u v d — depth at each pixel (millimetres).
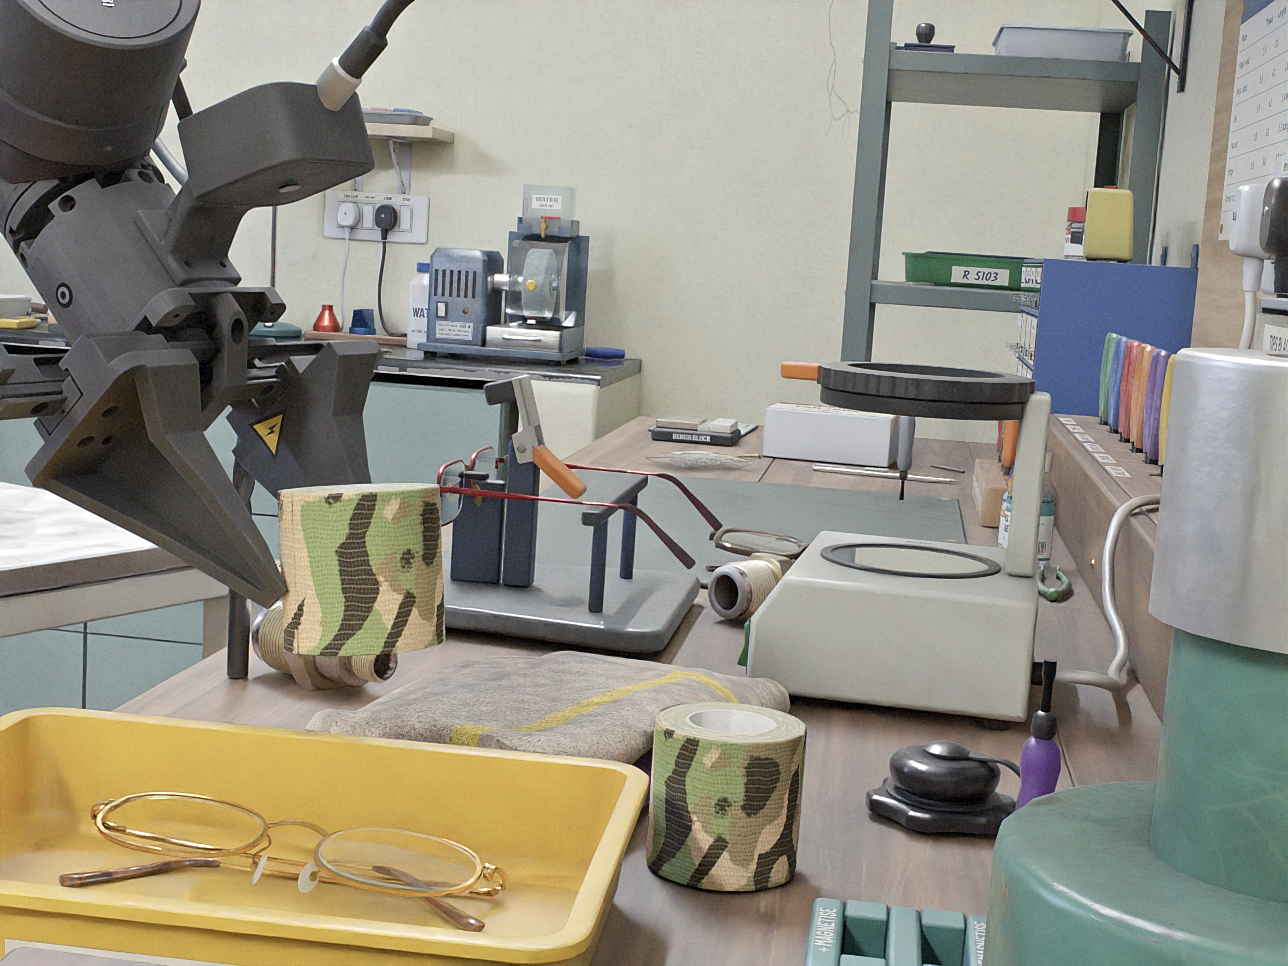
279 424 614
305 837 573
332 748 571
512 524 962
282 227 3265
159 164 3286
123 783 579
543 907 540
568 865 563
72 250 573
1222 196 1568
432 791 568
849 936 483
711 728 603
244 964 427
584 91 3150
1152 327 1735
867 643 797
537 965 419
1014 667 784
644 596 965
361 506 534
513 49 3160
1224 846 153
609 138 3154
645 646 880
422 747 568
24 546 1001
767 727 595
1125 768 748
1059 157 3041
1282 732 149
